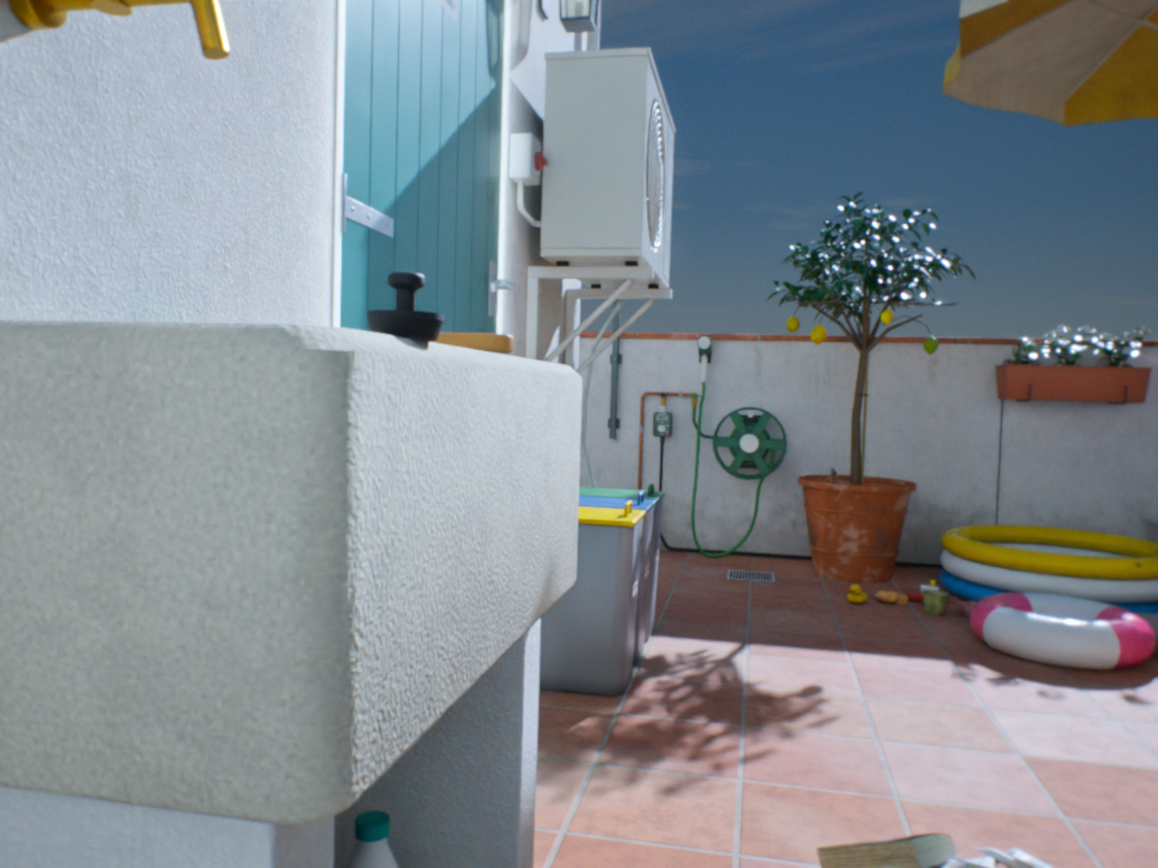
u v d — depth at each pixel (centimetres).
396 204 157.0
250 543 41.8
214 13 73.5
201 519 42.2
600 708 217.8
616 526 222.7
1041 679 251.2
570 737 198.9
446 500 55.7
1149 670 262.9
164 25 95.2
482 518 63.2
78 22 83.4
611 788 173.8
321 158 129.7
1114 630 258.7
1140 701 234.8
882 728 210.0
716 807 167.1
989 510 410.8
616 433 445.0
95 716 43.8
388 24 151.0
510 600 71.3
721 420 416.0
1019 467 407.5
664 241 280.9
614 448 445.5
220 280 106.7
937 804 171.0
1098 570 314.8
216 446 41.9
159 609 42.9
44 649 44.3
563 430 88.3
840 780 180.5
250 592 41.9
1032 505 407.0
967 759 193.1
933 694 235.6
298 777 42.1
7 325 45.1
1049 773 187.0
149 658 43.1
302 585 41.7
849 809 167.8
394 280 52.5
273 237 117.9
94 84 85.7
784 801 170.4
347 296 139.9
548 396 81.5
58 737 44.3
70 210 83.3
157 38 94.2
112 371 42.9
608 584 224.1
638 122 228.3
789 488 428.8
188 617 42.6
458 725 94.3
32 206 79.0
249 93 111.2
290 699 41.8
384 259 153.0
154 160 94.5
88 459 43.4
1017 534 391.6
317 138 128.3
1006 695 236.5
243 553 41.9
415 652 51.5
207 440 42.0
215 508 42.1
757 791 174.4
